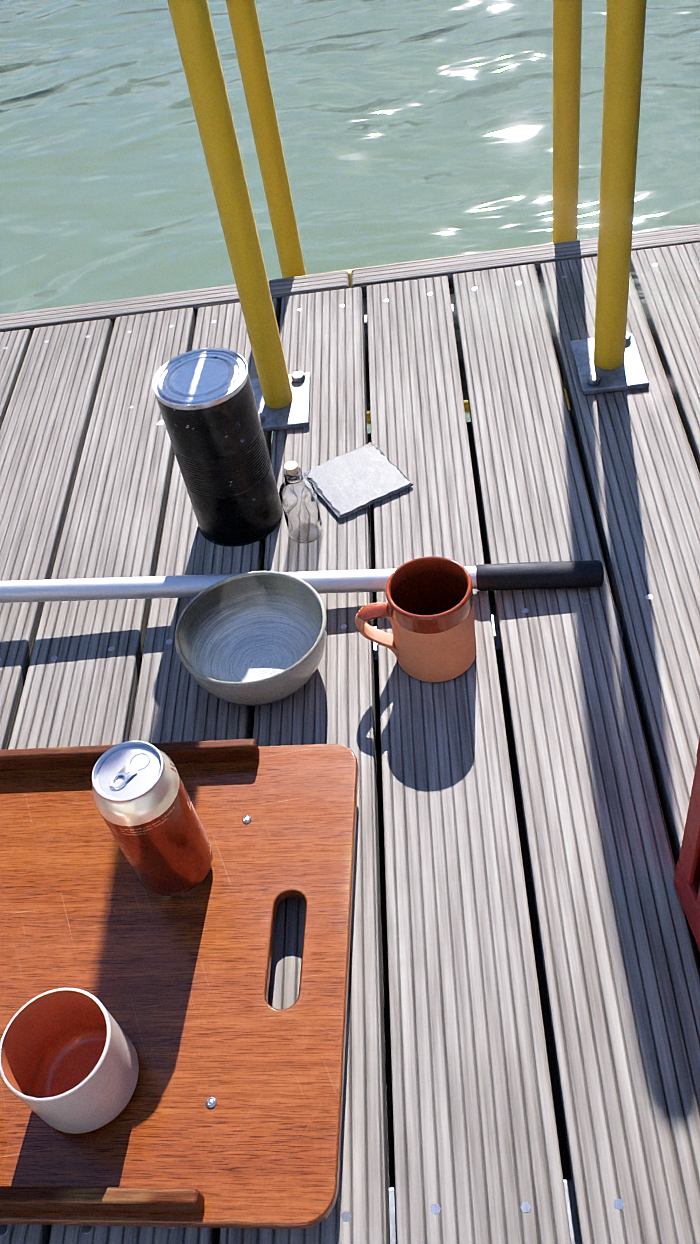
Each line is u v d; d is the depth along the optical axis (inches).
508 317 57.60
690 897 33.01
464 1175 30.02
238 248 47.88
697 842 31.26
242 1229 29.89
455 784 38.56
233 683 39.48
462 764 39.08
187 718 42.27
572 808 37.29
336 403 54.58
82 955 34.59
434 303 59.42
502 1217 29.20
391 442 51.89
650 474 47.93
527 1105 31.02
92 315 63.50
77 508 51.84
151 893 35.75
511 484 48.77
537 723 39.86
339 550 47.41
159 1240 29.99
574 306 57.40
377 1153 30.72
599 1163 29.78
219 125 43.87
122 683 43.96
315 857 35.81
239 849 36.41
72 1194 28.98
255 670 42.96
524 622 43.21
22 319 64.29
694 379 51.93
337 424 53.42
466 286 60.17
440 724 40.40
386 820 37.96
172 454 54.44
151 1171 29.92
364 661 42.97
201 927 34.67
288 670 39.55
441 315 58.54
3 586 45.65
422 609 42.72
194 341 60.19
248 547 48.34
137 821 31.68
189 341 60.83
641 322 55.62
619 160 45.03
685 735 38.61
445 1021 32.95
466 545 46.52
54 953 34.77
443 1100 31.43
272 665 43.02
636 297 57.17
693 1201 28.86
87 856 37.05
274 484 48.09
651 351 53.87
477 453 50.55
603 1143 30.11
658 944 33.67
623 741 38.83
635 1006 32.50
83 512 51.58
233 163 45.14
